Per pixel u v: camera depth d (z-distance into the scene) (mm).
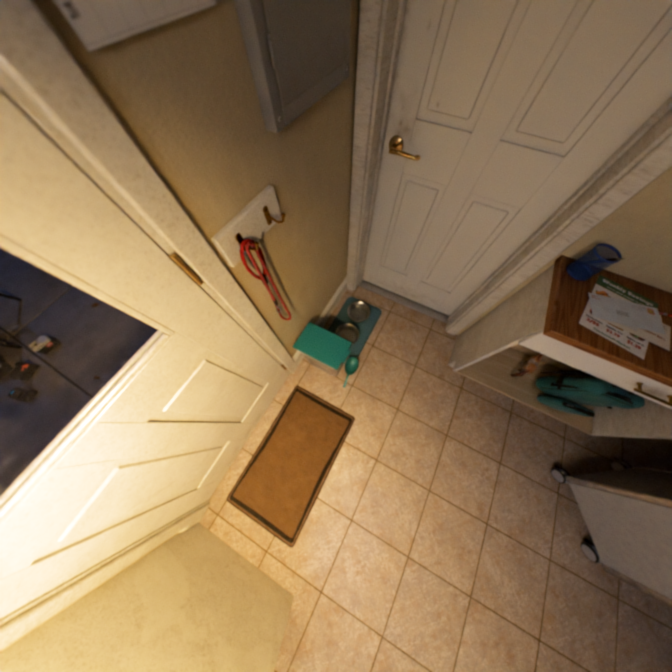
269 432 1271
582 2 466
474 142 743
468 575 1021
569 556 1045
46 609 489
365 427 1290
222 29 326
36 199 248
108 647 541
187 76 316
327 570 1031
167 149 335
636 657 903
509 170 760
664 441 1250
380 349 1492
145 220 351
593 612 963
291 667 902
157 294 425
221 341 661
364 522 1106
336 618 963
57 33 211
